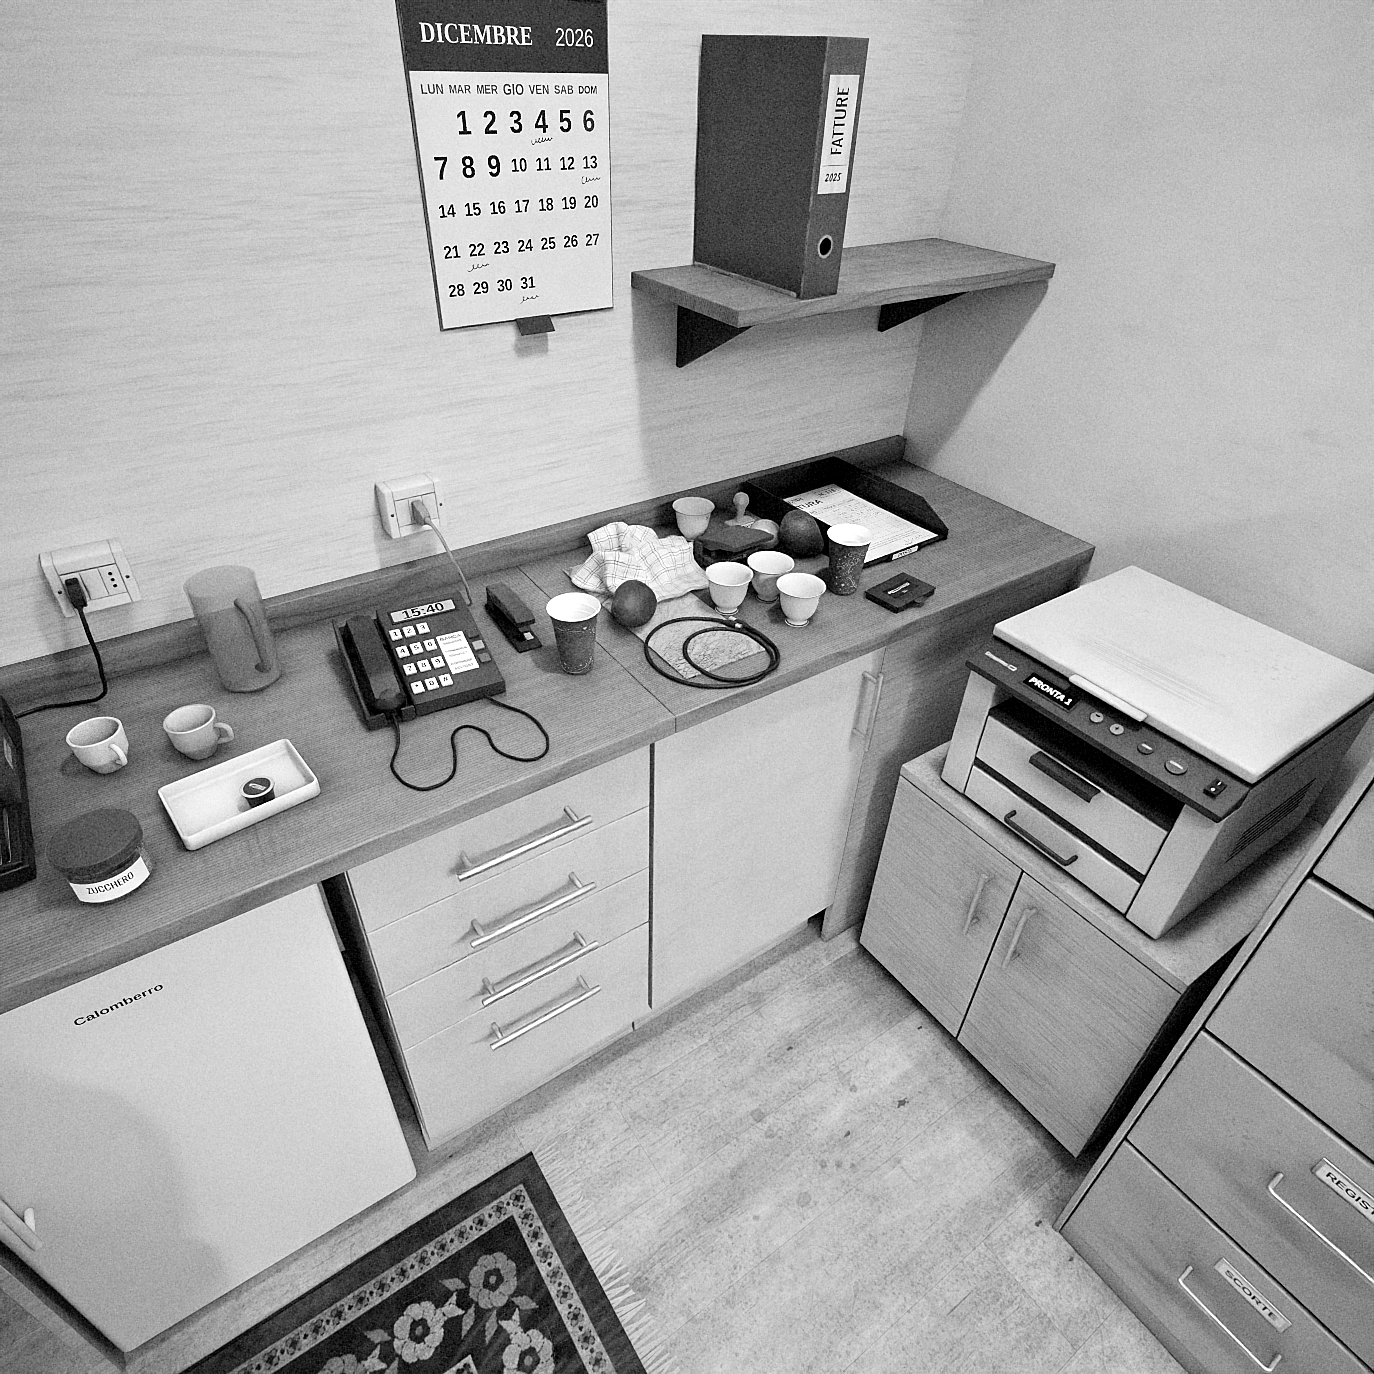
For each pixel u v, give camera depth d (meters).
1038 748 1.366
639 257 1.439
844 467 1.871
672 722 1.240
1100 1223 1.421
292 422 1.263
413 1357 1.354
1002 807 1.471
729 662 1.345
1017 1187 1.587
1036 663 1.356
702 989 1.902
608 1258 1.475
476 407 1.412
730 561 1.568
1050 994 1.486
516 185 1.265
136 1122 1.087
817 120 1.175
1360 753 1.447
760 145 1.276
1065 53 1.477
